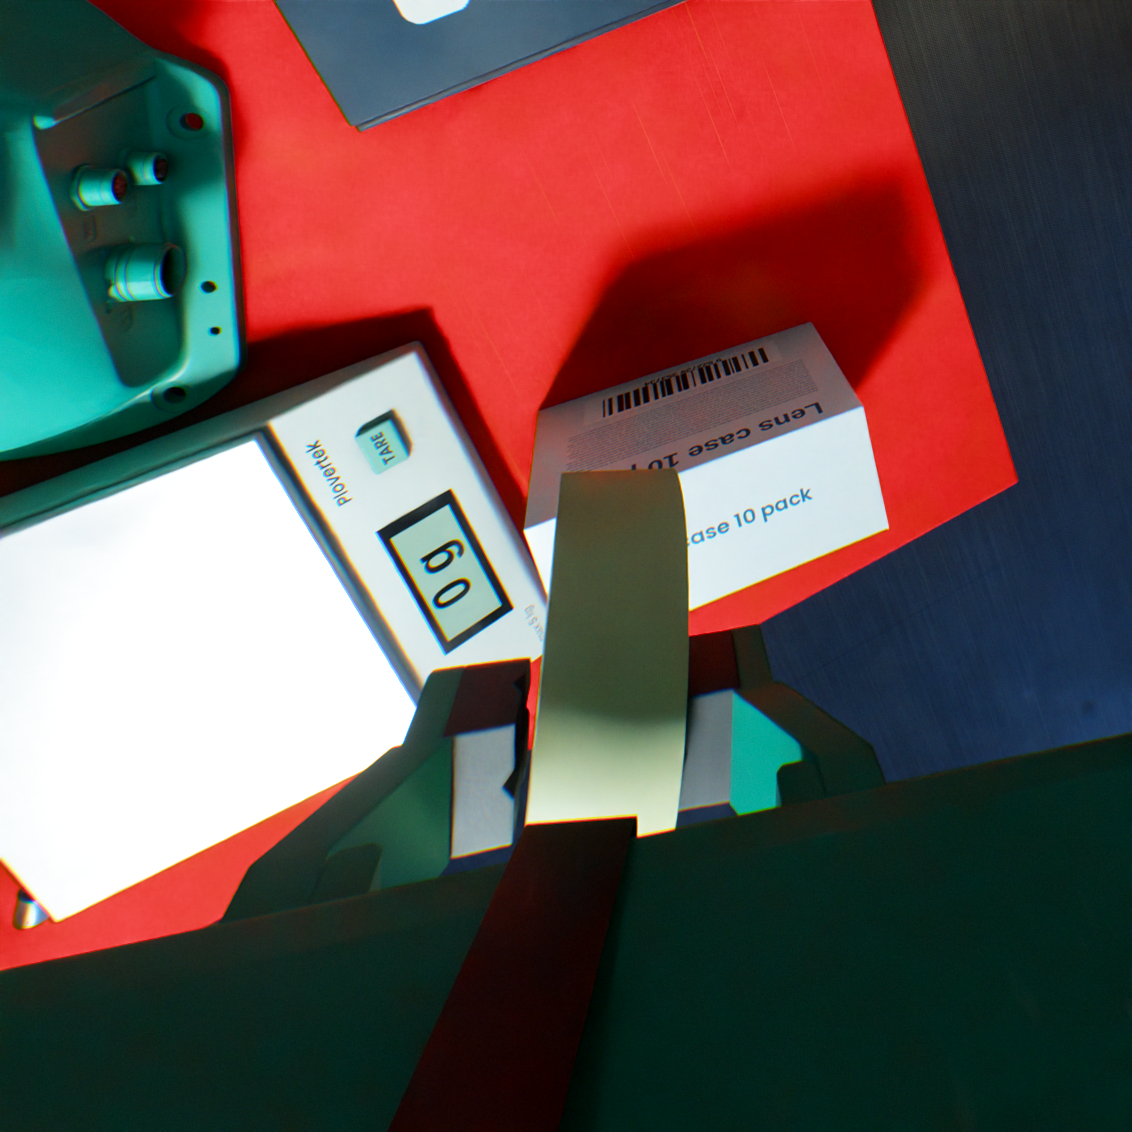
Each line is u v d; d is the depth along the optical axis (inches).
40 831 14.03
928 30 56.51
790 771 4.05
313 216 14.98
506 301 16.43
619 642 4.20
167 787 14.57
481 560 16.41
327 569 14.71
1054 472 68.51
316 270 15.18
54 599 13.38
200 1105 2.40
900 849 3.32
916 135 57.85
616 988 2.76
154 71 13.37
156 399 14.48
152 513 13.59
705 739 4.67
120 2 13.42
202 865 16.73
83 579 13.46
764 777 4.47
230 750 14.80
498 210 16.03
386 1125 2.37
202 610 14.16
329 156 14.87
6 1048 2.52
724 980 2.80
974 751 72.09
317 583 14.70
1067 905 3.11
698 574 14.69
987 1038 2.65
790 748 4.31
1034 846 3.35
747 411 15.63
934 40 56.81
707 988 2.77
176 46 13.78
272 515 14.22
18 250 10.75
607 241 16.86
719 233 17.62
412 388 15.41
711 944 2.92
